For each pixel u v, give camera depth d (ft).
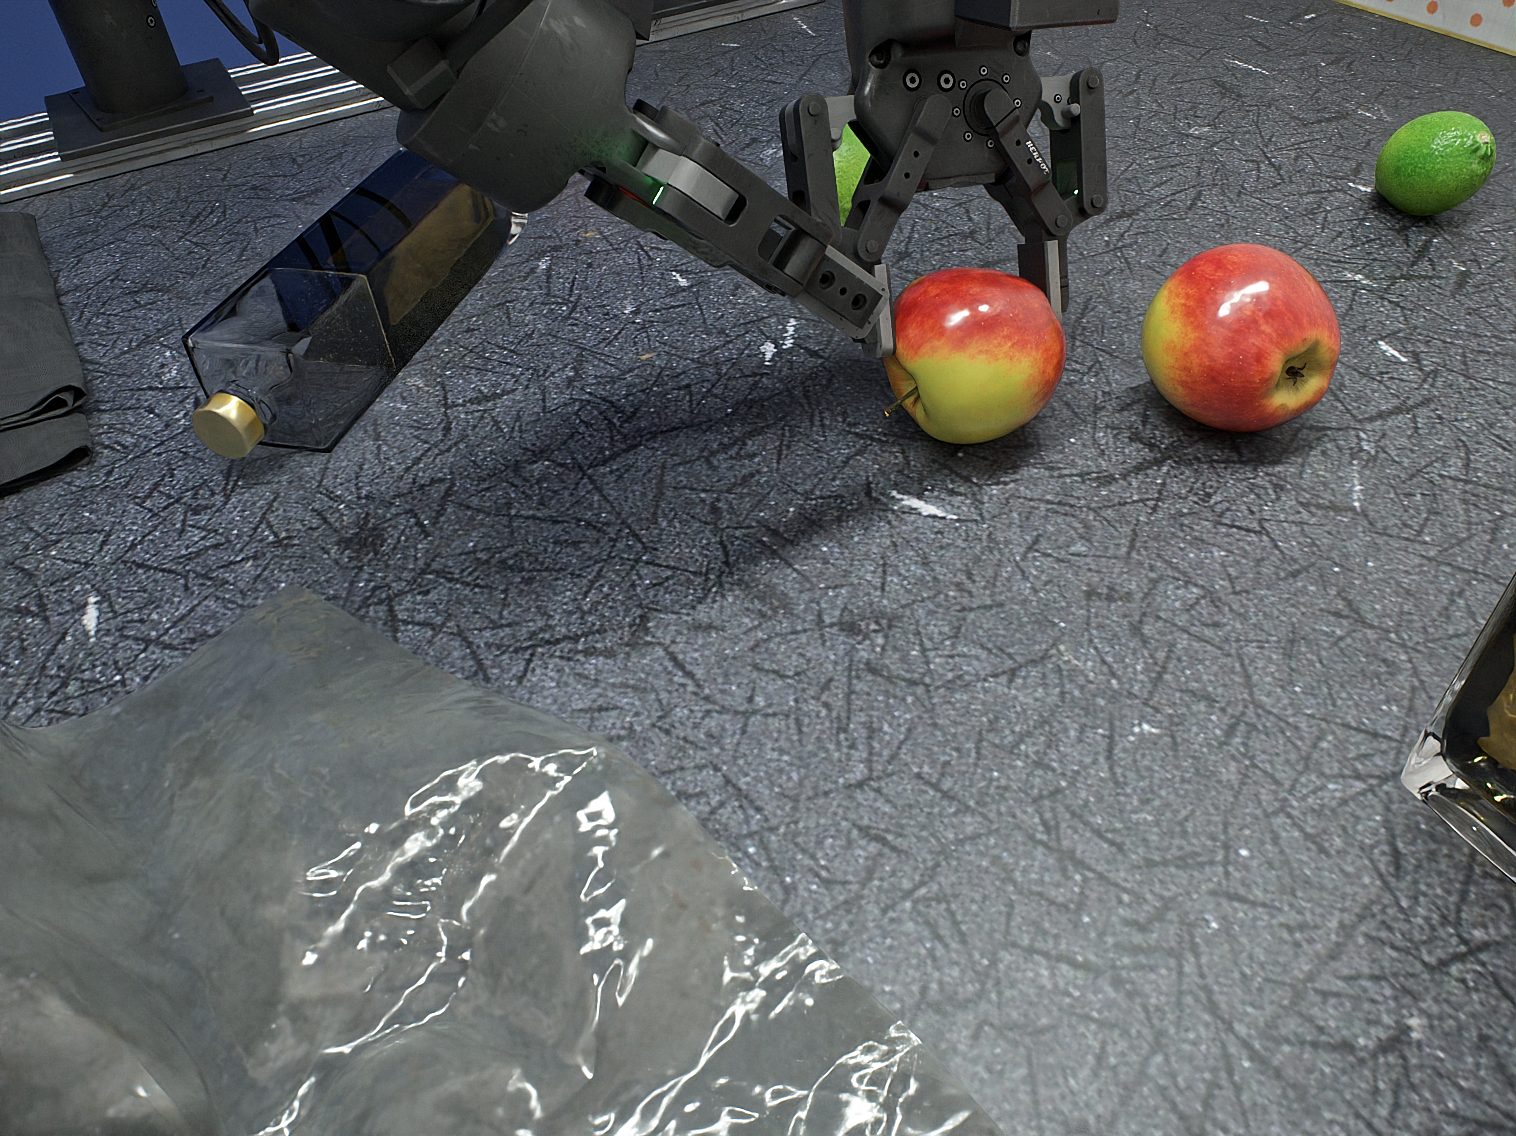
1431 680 1.270
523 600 1.439
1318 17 2.864
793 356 1.822
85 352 1.946
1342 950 1.042
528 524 1.548
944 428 1.534
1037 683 1.296
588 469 1.631
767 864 1.140
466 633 1.401
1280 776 1.186
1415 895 1.078
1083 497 1.532
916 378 1.507
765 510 1.545
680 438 1.675
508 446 1.682
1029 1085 0.968
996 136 1.472
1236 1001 1.012
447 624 1.414
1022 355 1.461
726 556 1.480
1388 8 2.833
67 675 1.381
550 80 1.090
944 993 1.032
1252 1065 0.970
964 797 1.187
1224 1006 1.009
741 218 1.128
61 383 1.778
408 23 0.940
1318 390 1.506
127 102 2.493
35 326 1.937
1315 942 1.049
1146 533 1.473
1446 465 1.544
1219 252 1.517
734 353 1.837
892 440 1.646
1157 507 1.509
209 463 1.689
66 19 2.376
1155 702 1.267
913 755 1.231
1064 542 1.468
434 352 1.886
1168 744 1.224
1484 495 1.495
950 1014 1.017
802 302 1.296
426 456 1.674
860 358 1.808
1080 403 1.690
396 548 1.525
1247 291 1.463
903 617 1.384
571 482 1.611
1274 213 2.100
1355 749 1.206
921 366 1.486
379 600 1.452
